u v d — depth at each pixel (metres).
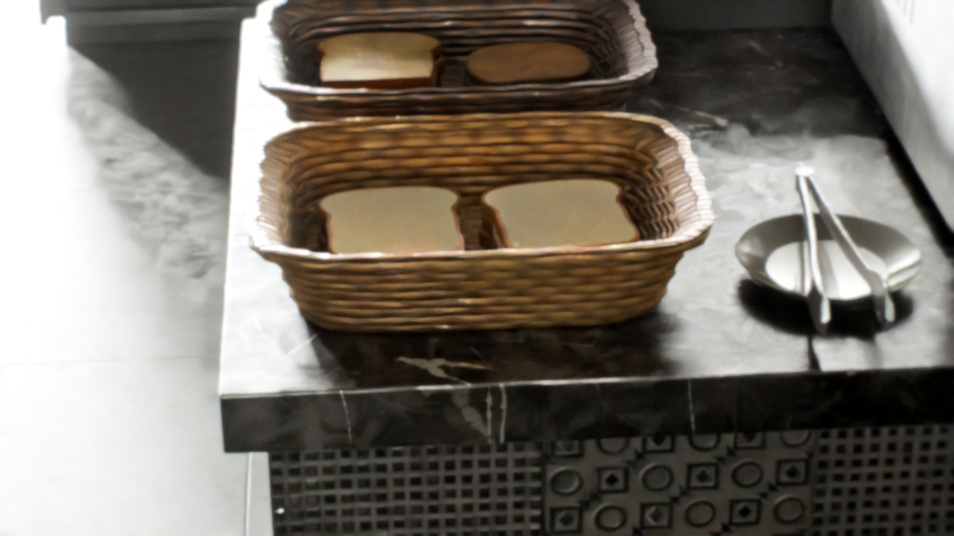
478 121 1.704
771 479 1.578
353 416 1.493
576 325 1.558
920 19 1.724
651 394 1.501
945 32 1.654
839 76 1.963
